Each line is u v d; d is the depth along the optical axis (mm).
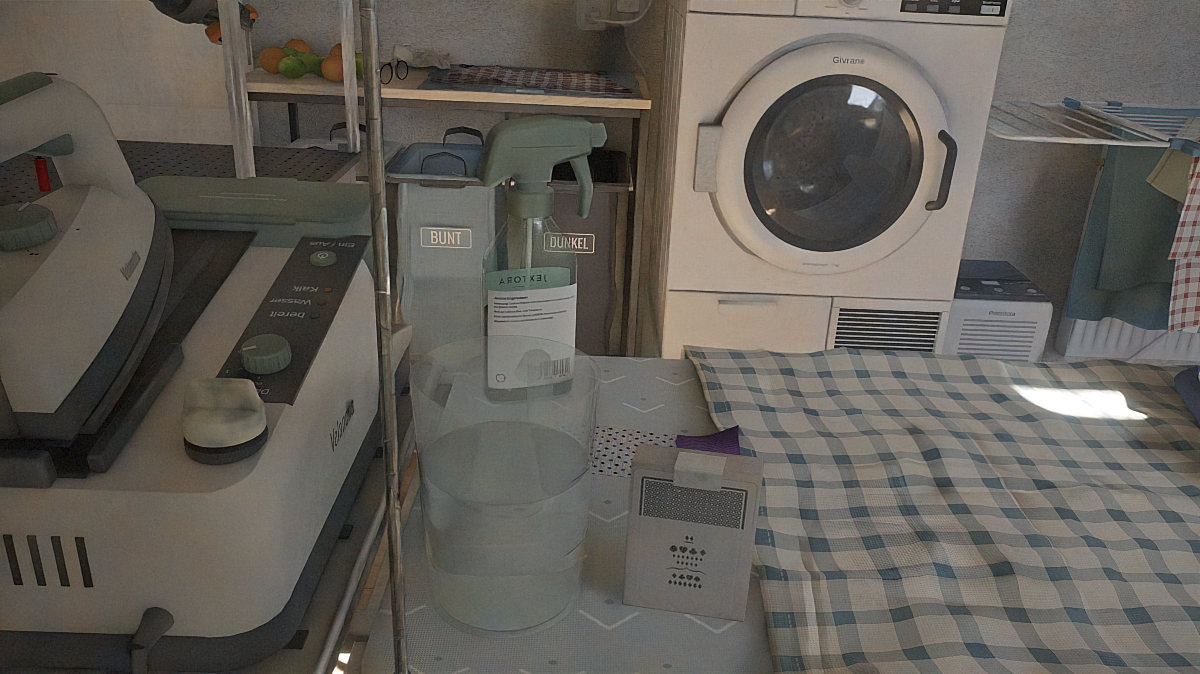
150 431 482
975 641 499
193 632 462
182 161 1740
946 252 1924
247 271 625
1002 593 541
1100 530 607
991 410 755
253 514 451
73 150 527
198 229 665
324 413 537
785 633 502
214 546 443
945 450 687
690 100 1804
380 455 689
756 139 1803
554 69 2283
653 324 2277
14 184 1546
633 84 2187
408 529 584
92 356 470
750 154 1812
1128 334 2590
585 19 2280
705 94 1800
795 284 1949
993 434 720
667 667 480
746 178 1827
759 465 490
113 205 550
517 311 705
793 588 532
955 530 596
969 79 1792
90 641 463
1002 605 533
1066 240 2585
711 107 1810
